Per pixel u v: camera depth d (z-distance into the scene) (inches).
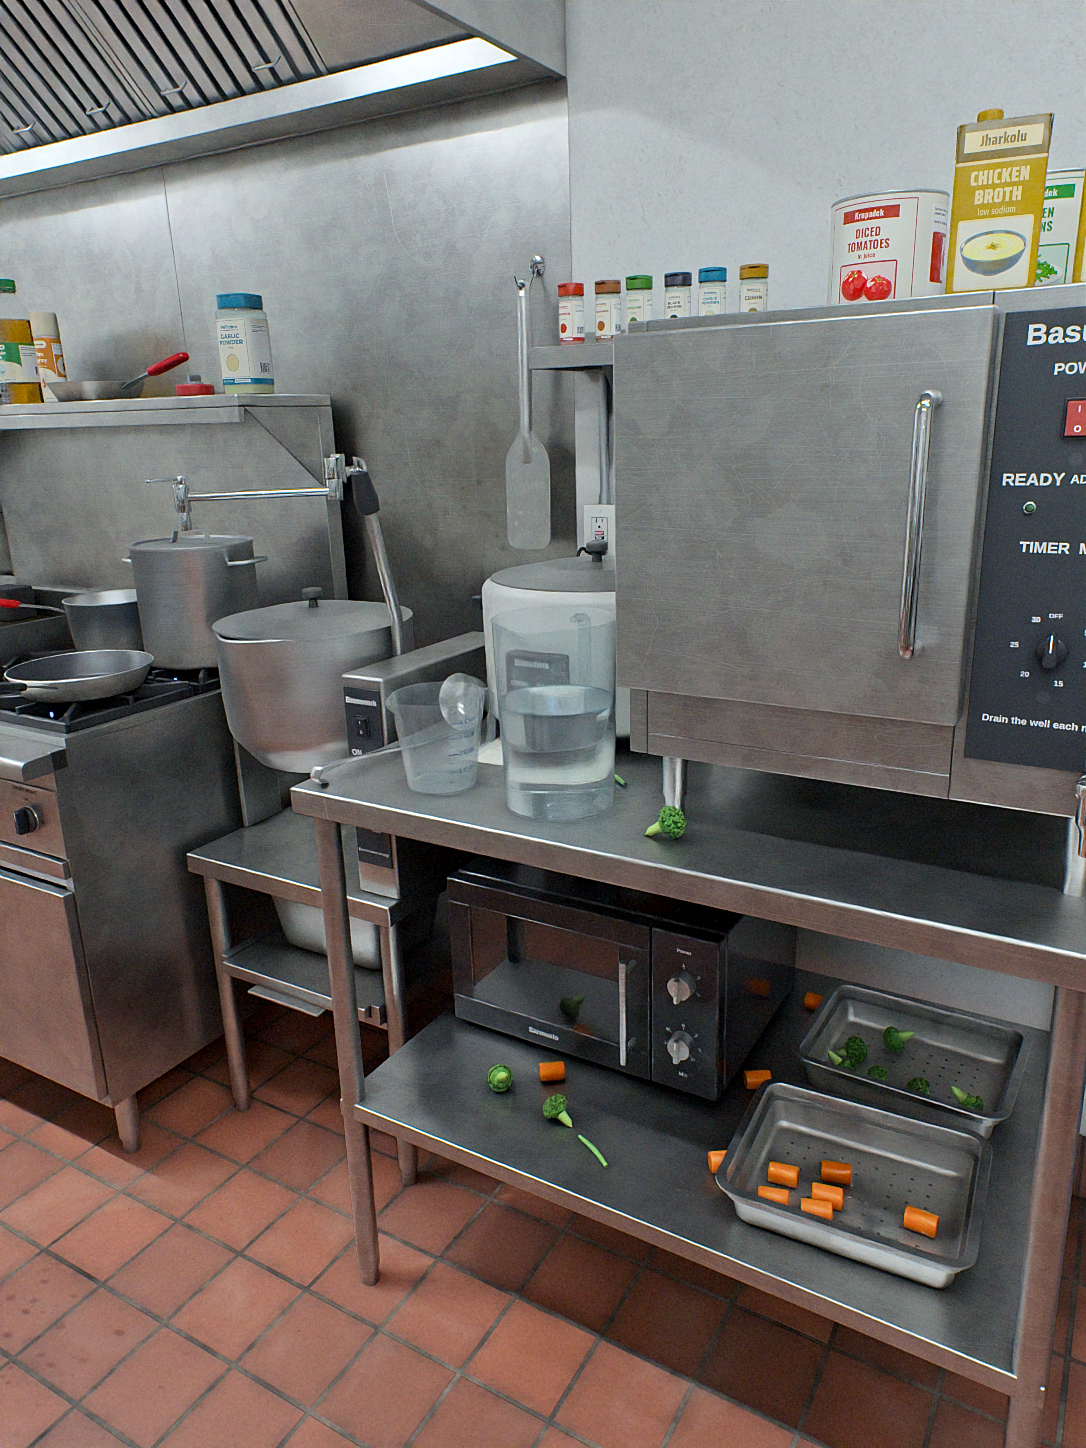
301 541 91.13
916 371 37.07
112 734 72.68
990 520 38.50
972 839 47.81
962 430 36.80
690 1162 57.69
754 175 66.84
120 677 74.39
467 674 66.46
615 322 68.97
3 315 108.92
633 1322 64.26
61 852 70.87
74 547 107.84
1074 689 38.53
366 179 81.83
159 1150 80.82
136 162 91.51
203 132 82.86
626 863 46.94
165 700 77.52
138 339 99.60
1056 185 50.36
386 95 74.62
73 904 71.81
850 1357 61.56
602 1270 68.17
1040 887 42.89
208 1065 91.30
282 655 69.01
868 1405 58.64
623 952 62.36
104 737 72.15
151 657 79.28
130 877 75.49
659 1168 57.30
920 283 54.72
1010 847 46.83
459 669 72.28
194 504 96.90
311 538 90.42
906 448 37.91
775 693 43.05
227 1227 72.86
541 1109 62.44
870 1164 57.02
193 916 81.14
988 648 39.71
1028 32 57.62
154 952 78.24
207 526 96.77
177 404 82.18
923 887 43.17
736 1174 54.36
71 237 100.63
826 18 62.48
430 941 81.22
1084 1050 39.53
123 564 104.50
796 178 65.59
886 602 39.72
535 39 67.57
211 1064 91.42
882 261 54.40
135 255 96.89
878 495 38.85
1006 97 58.88
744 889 44.11
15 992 77.84
